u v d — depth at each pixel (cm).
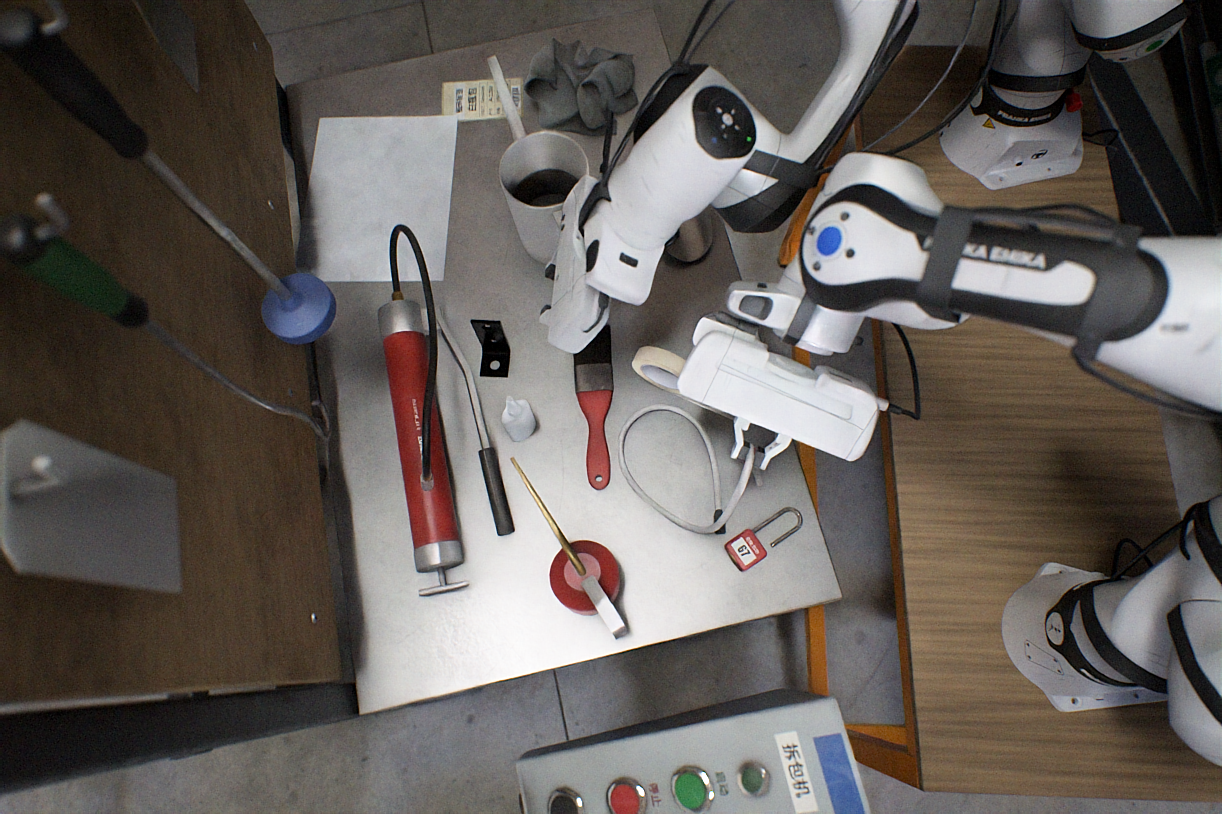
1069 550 103.7
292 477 79.7
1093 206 119.9
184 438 59.5
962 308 52.3
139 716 51.2
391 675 91.5
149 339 57.6
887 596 173.1
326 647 78.4
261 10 233.1
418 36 227.7
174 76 72.7
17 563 35.2
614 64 113.9
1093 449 107.9
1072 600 88.7
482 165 113.4
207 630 56.5
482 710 168.7
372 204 112.0
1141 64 215.4
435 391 102.6
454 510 95.0
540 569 94.8
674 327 104.2
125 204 58.5
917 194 65.4
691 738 72.7
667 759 73.3
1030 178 120.8
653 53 118.7
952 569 103.5
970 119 117.0
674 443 99.2
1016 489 106.5
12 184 45.9
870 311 60.6
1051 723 97.2
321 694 82.0
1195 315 44.6
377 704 90.6
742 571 93.3
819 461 183.3
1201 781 94.5
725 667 169.6
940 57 129.7
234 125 85.9
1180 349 45.5
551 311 82.7
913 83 128.3
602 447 97.9
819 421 76.4
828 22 223.8
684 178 66.4
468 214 110.9
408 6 231.4
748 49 221.8
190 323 64.8
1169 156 173.8
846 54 71.8
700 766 71.8
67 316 48.3
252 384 74.9
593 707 168.0
